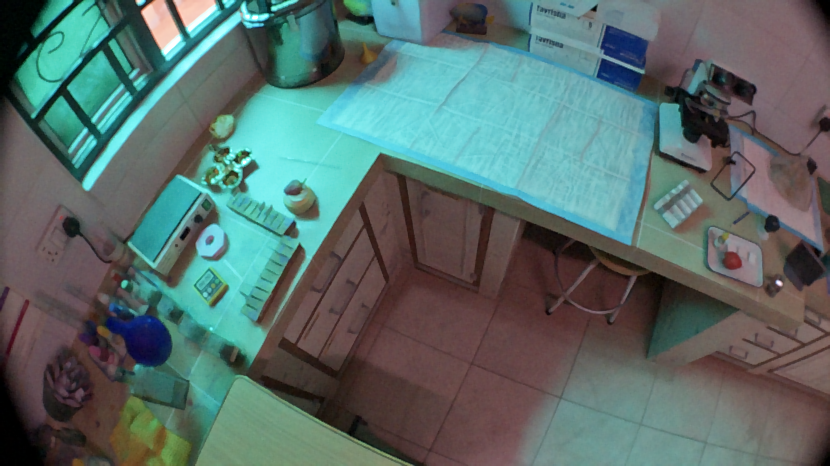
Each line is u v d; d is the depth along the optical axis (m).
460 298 1.771
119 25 0.706
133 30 0.767
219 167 1.008
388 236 1.511
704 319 1.182
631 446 1.420
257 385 0.627
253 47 1.065
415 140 1.042
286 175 1.017
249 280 0.885
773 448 1.278
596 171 0.985
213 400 0.754
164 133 0.975
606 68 1.113
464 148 1.029
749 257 0.851
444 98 1.107
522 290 1.776
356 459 0.571
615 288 1.758
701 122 0.850
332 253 1.111
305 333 1.130
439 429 1.518
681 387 1.516
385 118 1.087
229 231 0.947
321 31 1.049
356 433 1.512
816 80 0.755
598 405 1.521
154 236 0.864
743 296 0.820
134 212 0.964
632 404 1.507
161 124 0.950
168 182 1.034
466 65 1.175
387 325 1.725
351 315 1.446
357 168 1.016
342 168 1.018
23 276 0.599
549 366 1.615
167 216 0.890
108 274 0.900
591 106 1.096
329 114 1.105
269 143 1.073
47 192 0.634
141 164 0.932
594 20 1.008
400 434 1.509
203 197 0.923
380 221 1.377
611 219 0.923
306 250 0.916
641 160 1.003
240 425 0.592
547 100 1.105
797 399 1.373
